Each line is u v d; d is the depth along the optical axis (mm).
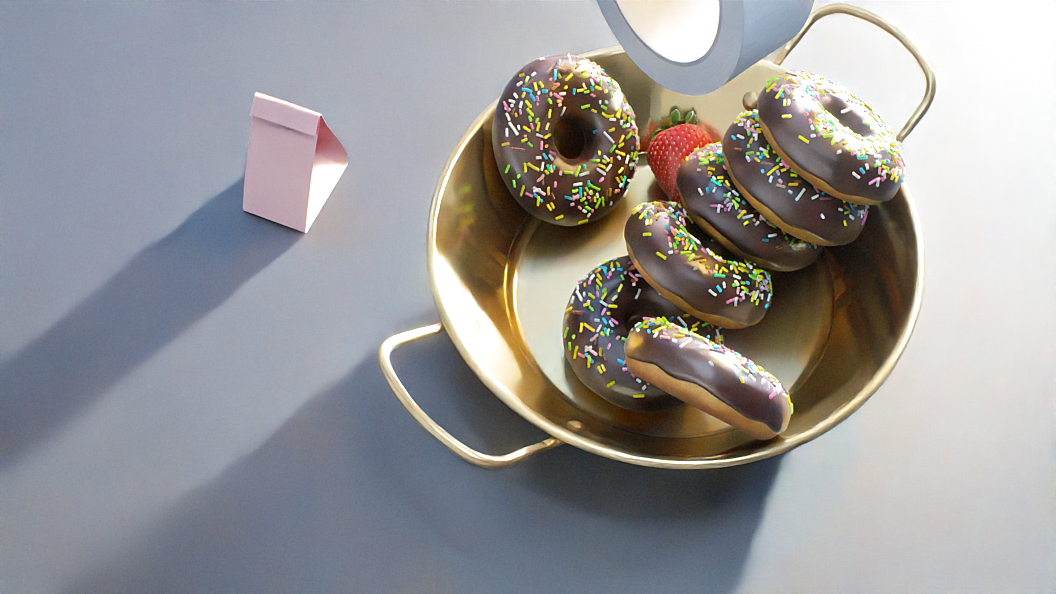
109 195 893
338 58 959
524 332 828
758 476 773
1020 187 886
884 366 750
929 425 790
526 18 978
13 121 930
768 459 779
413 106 932
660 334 707
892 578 738
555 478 774
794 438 726
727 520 758
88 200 891
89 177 902
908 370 810
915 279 782
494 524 759
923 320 830
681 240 779
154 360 822
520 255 859
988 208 877
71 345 829
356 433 792
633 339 722
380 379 812
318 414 800
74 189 896
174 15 985
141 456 786
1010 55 951
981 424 790
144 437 793
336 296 846
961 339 822
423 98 936
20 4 993
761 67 877
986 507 760
